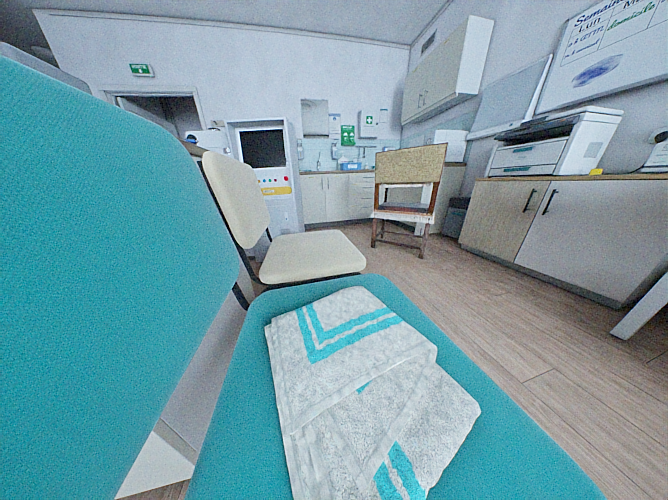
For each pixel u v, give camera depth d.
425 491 0.117
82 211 0.103
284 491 0.128
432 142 1.630
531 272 1.059
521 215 1.046
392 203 1.570
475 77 1.495
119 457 0.092
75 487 0.073
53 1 1.451
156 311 0.136
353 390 0.175
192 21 1.765
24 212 0.079
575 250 0.835
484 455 0.140
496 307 0.824
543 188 0.930
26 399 0.066
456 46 1.437
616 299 0.723
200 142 1.182
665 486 0.306
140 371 0.113
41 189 0.087
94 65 1.729
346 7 1.739
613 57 0.848
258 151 1.204
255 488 0.131
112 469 0.087
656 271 0.652
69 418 0.076
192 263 0.194
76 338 0.086
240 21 1.829
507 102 1.306
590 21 0.899
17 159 0.081
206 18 1.764
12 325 0.067
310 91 2.270
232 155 1.132
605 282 0.750
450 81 1.540
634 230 0.664
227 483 0.134
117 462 0.090
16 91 0.088
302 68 2.152
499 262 1.243
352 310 0.282
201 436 0.327
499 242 1.188
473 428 0.157
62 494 0.069
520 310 0.794
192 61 1.898
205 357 0.378
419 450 0.135
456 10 1.631
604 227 0.739
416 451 0.135
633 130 0.827
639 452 0.351
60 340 0.080
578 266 0.829
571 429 0.400
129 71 1.811
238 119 1.051
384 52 2.270
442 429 0.147
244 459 0.147
